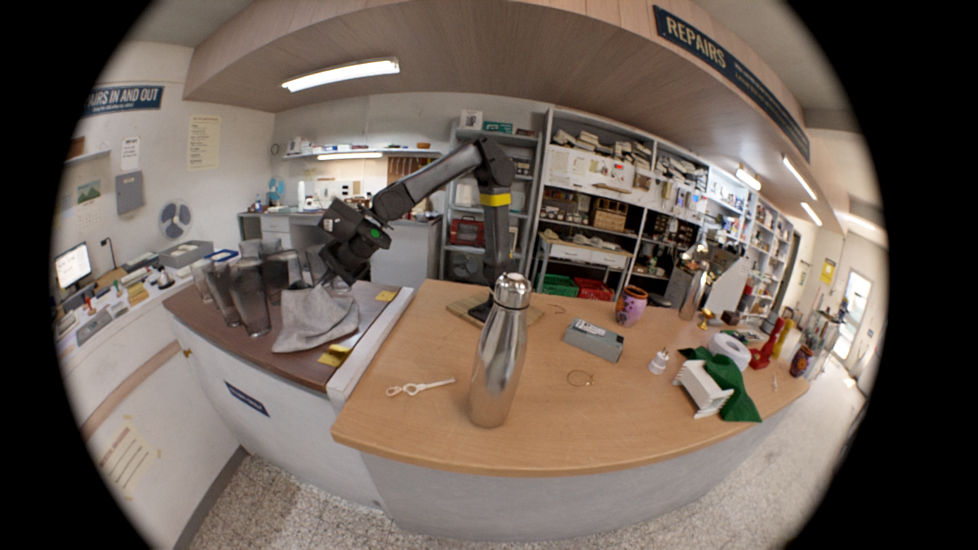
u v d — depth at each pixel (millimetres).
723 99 786
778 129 591
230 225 2106
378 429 313
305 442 483
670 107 1315
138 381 228
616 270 2465
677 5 488
